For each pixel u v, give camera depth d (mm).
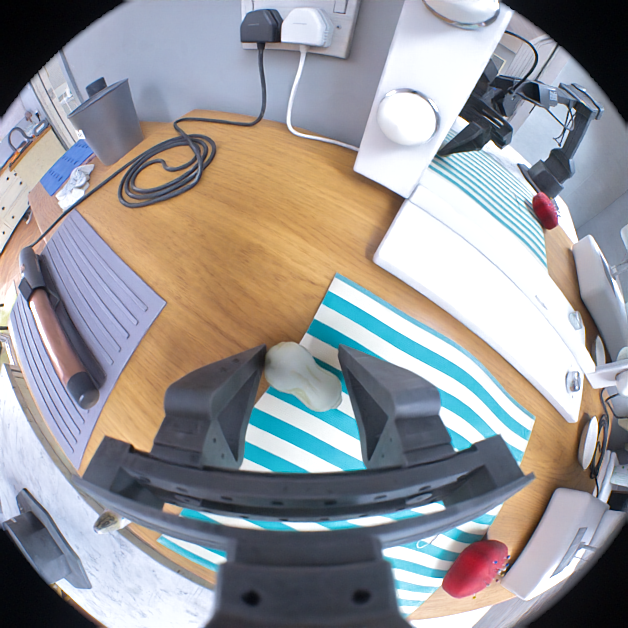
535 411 163
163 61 149
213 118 240
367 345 162
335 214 196
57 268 150
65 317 139
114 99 142
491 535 120
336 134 232
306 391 125
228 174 201
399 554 116
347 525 125
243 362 103
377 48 103
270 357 126
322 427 144
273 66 159
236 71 174
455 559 111
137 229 174
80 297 146
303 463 136
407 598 95
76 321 141
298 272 176
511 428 153
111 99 137
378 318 169
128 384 138
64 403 118
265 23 84
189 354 150
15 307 126
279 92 197
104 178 194
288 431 141
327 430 144
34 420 139
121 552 104
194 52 139
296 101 205
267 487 50
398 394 72
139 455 53
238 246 177
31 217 969
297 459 136
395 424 69
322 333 161
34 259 124
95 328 142
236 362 101
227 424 98
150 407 136
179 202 186
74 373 103
